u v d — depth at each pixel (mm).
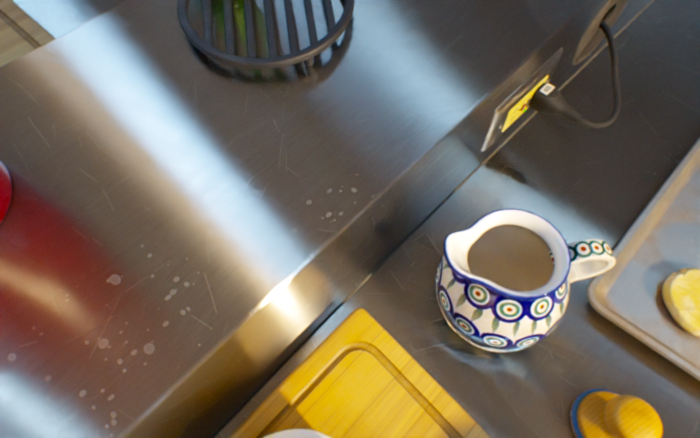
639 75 663
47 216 415
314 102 469
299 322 457
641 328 501
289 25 495
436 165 477
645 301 514
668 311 509
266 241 397
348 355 453
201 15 531
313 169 431
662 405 470
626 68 670
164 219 410
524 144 617
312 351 499
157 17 530
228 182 426
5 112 470
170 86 483
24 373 355
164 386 346
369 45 504
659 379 480
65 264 393
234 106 469
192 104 471
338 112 462
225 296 375
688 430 461
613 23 633
